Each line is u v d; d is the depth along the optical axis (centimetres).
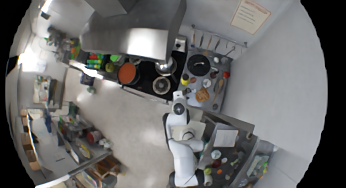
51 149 79.9
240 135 87.8
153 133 197.6
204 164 92.2
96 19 46.9
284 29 15.5
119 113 216.7
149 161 192.6
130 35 40.7
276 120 22.5
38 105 151.3
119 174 203.2
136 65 118.7
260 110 36.3
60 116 162.6
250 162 47.3
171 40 42.5
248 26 40.3
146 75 114.7
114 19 42.0
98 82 239.2
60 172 55.1
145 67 116.0
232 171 82.4
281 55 22.4
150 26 36.5
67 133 149.7
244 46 56.7
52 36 84.8
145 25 37.0
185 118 58.2
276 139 18.6
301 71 10.0
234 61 89.0
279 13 14.0
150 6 38.2
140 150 199.0
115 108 220.0
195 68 102.1
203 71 101.0
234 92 76.6
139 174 193.2
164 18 35.7
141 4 39.7
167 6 36.4
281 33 18.9
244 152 83.2
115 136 214.0
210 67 102.0
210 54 98.9
